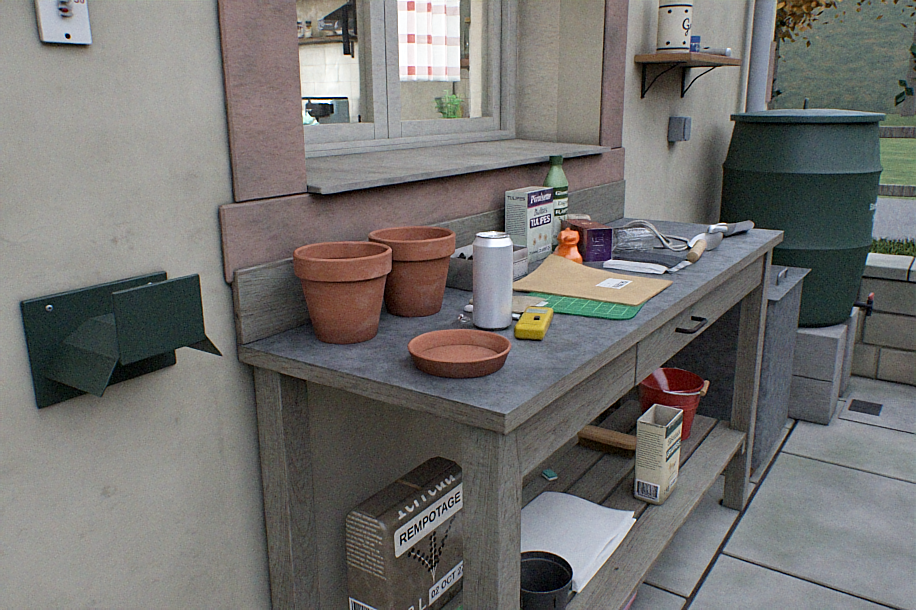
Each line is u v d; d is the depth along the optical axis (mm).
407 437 1622
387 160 1654
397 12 1864
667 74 2606
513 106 2332
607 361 1169
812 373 2890
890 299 3258
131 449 1067
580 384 1170
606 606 1487
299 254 1200
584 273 1600
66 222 945
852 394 3193
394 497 1373
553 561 1455
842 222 2784
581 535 1663
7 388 914
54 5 889
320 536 1430
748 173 2879
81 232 963
